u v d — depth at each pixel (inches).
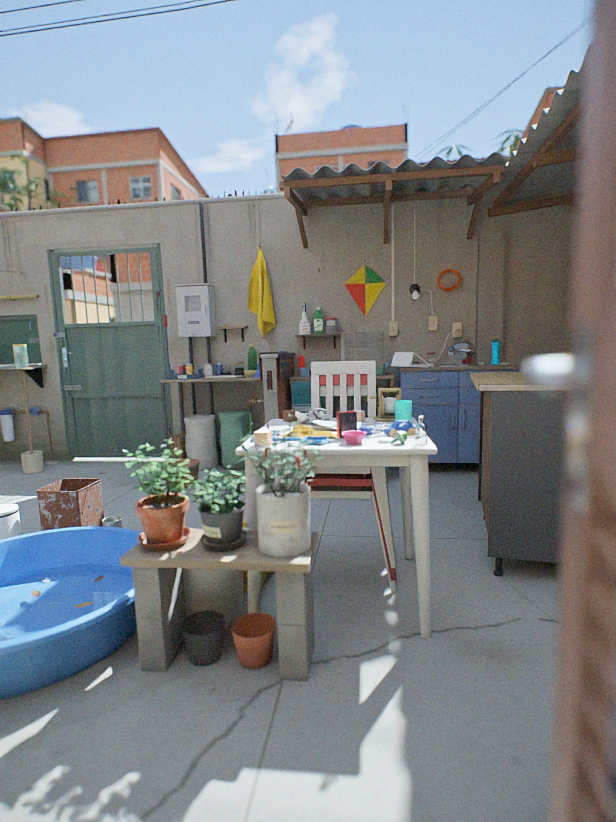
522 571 86.05
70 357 178.56
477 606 75.13
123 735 51.91
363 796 44.16
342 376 94.82
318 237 160.59
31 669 57.85
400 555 93.96
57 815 43.14
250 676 60.60
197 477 146.39
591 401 17.55
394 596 78.77
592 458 17.52
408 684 58.42
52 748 50.47
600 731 17.40
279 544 57.61
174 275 168.71
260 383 170.28
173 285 169.27
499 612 73.36
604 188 16.42
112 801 44.35
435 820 41.74
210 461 163.14
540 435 78.33
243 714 54.36
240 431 160.46
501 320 154.54
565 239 151.08
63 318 175.98
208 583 68.31
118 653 66.01
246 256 164.47
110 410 179.55
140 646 61.63
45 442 184.42
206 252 166.03
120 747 50.35
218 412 173.69
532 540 81.06
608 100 16.08
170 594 63.27
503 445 80.16
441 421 146.94
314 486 82.22
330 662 62.90
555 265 152.55
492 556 83.32
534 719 52.49
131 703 56.58
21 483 154.00
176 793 44.97
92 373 178.37
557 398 76.83
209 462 162.94
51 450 180.02
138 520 117.41
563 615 20.59
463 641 66.47
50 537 88.27
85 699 57.44
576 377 18.03
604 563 18.15
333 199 155.41
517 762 47.23
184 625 64.67
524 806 42.74
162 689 58.75
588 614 18.53
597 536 17.62
